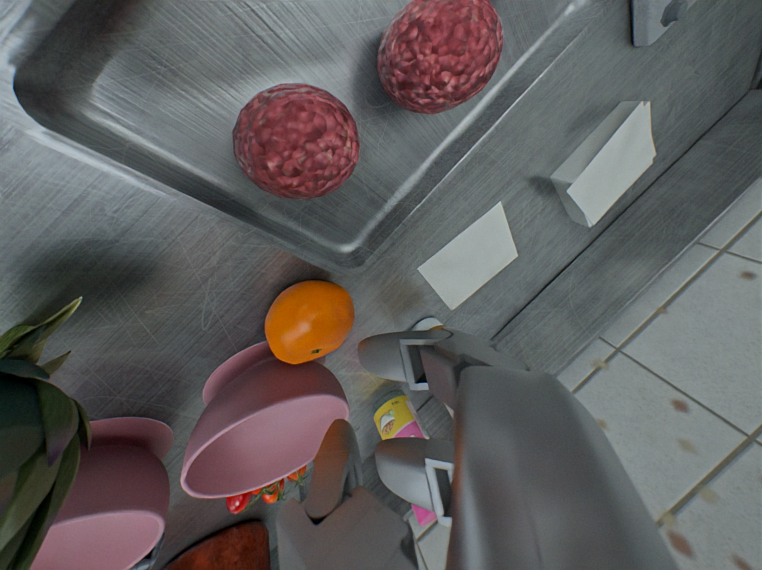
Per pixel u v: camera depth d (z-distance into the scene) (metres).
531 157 0.250
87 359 0.160
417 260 0.248
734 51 0.321
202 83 0.122
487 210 0.258
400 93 0.130
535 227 0.310
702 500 0.236
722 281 0.306
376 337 0.148
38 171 0.115
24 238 0.123
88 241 0.134
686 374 0.283
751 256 0.304
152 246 0.147
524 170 0.254
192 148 0.131
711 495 0.235
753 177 0.330
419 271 0.255
